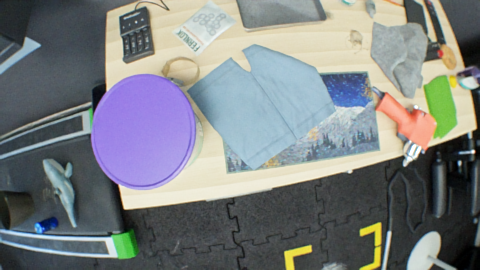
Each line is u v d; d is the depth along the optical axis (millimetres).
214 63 557
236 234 1434
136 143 363
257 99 549
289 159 548
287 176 549
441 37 543
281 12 561
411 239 1427
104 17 587
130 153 362
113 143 363
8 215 1041
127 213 1437
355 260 1425
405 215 1425
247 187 548
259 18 560
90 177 1240
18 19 207
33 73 721
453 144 1167
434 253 1391
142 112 364
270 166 547
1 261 1405
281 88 550
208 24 546
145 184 361
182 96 363
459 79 511
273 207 1439
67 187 1168
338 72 554
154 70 557
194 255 1429
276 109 548
